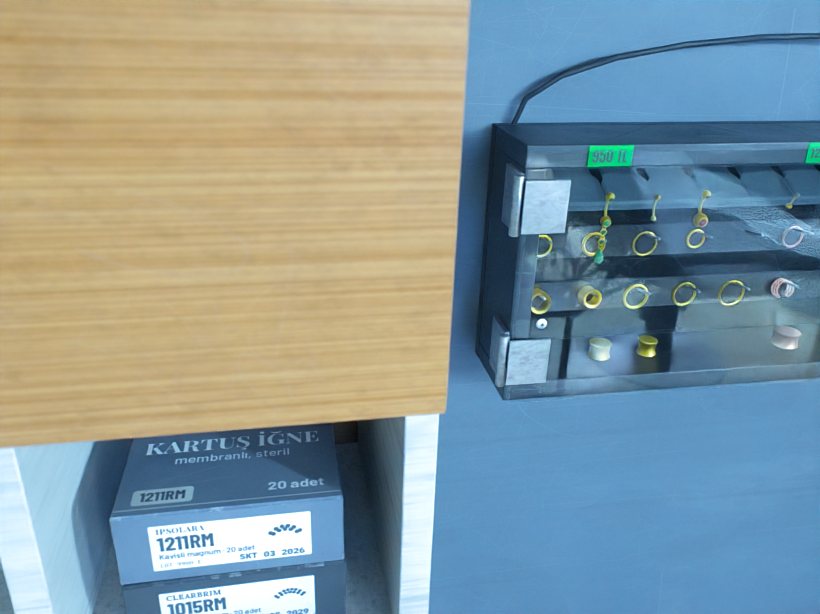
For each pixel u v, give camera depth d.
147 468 0.332
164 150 0.206
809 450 0.568
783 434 0.556
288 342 0.239
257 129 0.208
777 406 0.543
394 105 0.212
